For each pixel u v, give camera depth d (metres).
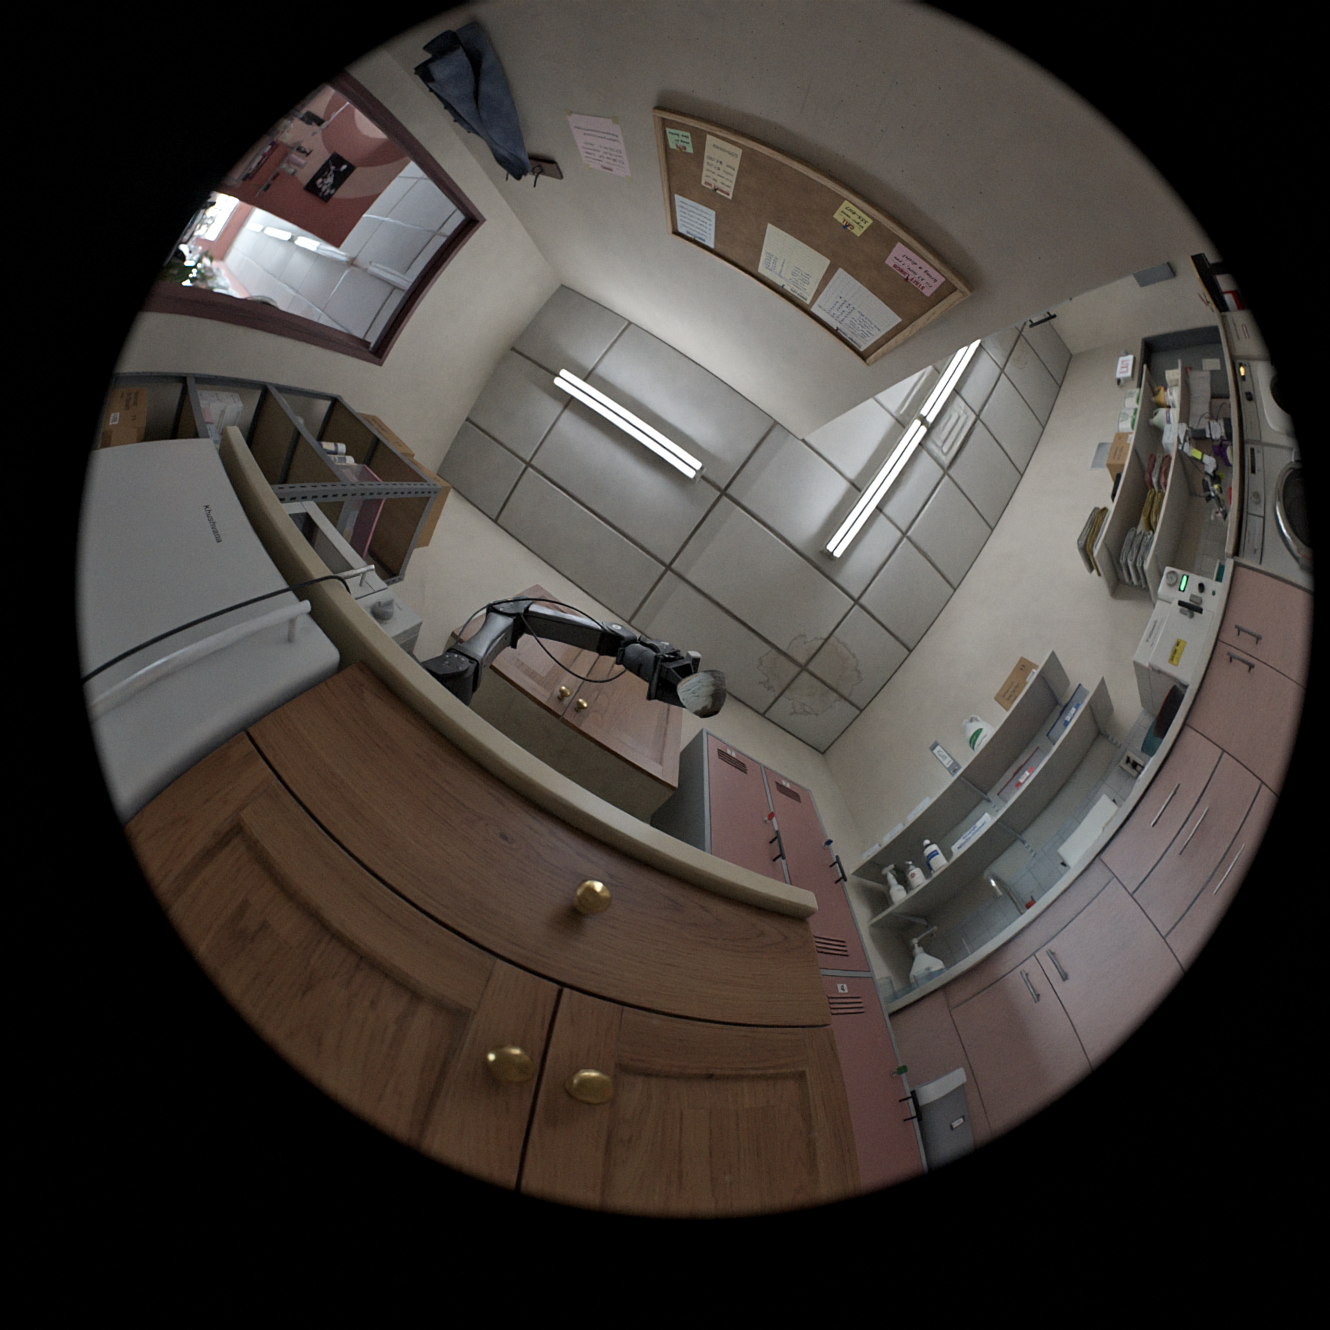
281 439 0.715
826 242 0.657
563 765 0.966
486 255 1.336
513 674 0.934
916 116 0.185
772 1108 0.100
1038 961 0.358
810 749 2.792
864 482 2.392
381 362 1.257
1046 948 0.369
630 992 0.199
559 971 0.188
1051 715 1.279
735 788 1.120
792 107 0.292
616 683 1.268
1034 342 2.037
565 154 0.660
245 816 0.094
